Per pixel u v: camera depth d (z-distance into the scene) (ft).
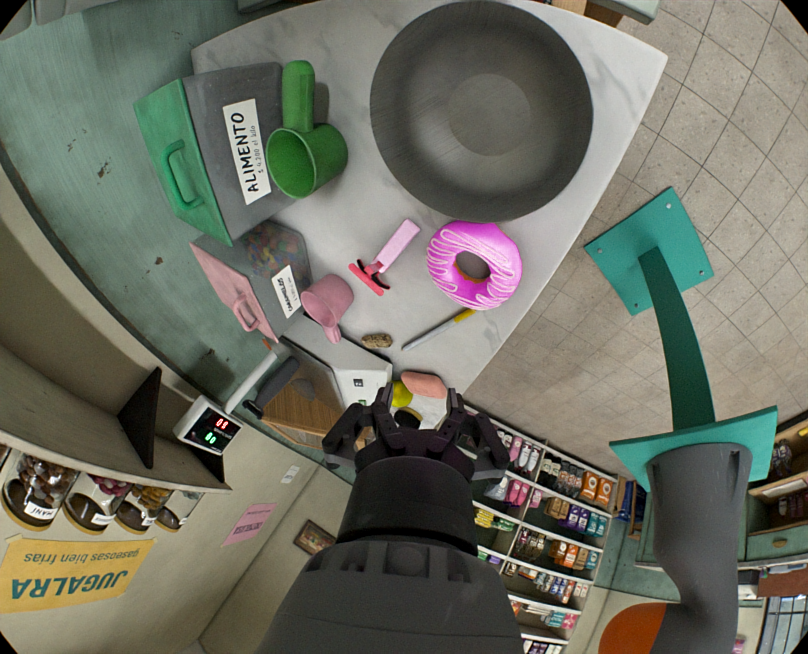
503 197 0.580
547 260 0.729
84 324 0.787
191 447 1.948
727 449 0.657
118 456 0.826
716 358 2.403
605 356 3.870
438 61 0.412
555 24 0.261
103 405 1.001
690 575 0.464
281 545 5.339
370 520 0.312
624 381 3.945
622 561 5.011
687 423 1.070
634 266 2.594
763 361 1.728
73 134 0.354
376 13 0.379
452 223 0.735
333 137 0.701
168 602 1.794
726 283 1.794
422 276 1.069
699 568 0.442
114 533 1.065
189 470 1.517
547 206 0.612
